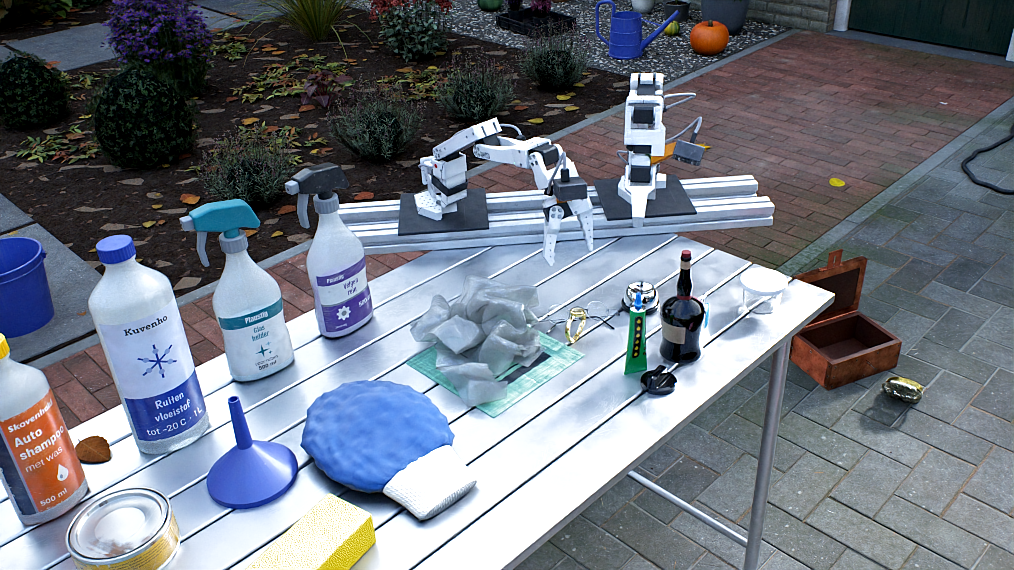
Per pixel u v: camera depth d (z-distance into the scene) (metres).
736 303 1.378
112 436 1.172
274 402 1.218
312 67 4.885
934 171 3.403
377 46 5.152
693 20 5.342
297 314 2.736
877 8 4.840
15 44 5.539
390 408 1.122
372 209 1.625
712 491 2.021
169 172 3.728
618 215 1.548
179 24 4.273
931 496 1.979
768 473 1.535
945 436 2.142
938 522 1.915
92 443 1.154
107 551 0.949
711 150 3.668
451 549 0.982
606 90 4.356
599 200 1.642
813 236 3.011
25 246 2.768
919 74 4.346
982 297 2.651
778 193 3.303
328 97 4.180
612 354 1.279
